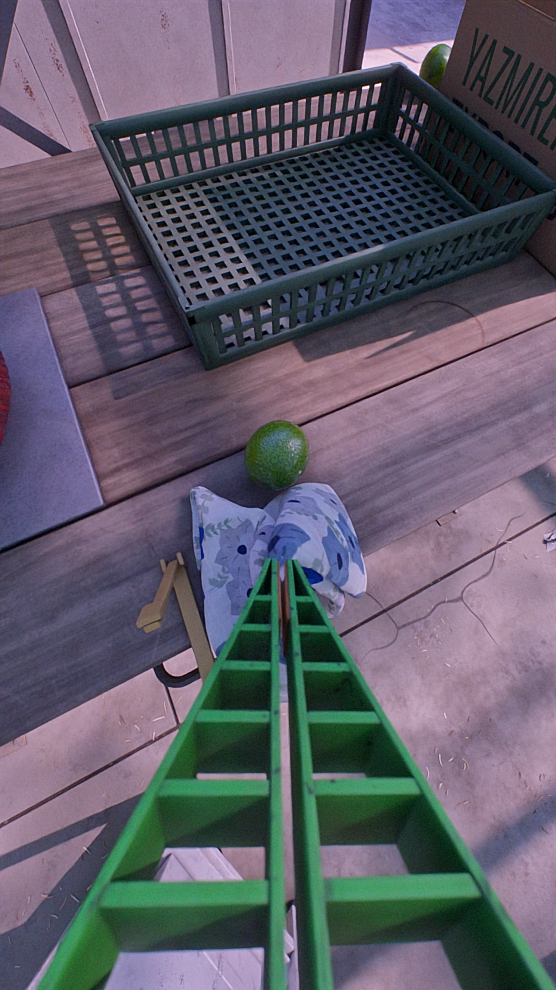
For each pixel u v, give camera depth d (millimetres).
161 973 566
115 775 863
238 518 239
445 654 988
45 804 837
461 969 51
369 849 822
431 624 1017
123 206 393
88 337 322
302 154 437
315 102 501
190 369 312
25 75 1189
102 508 267
